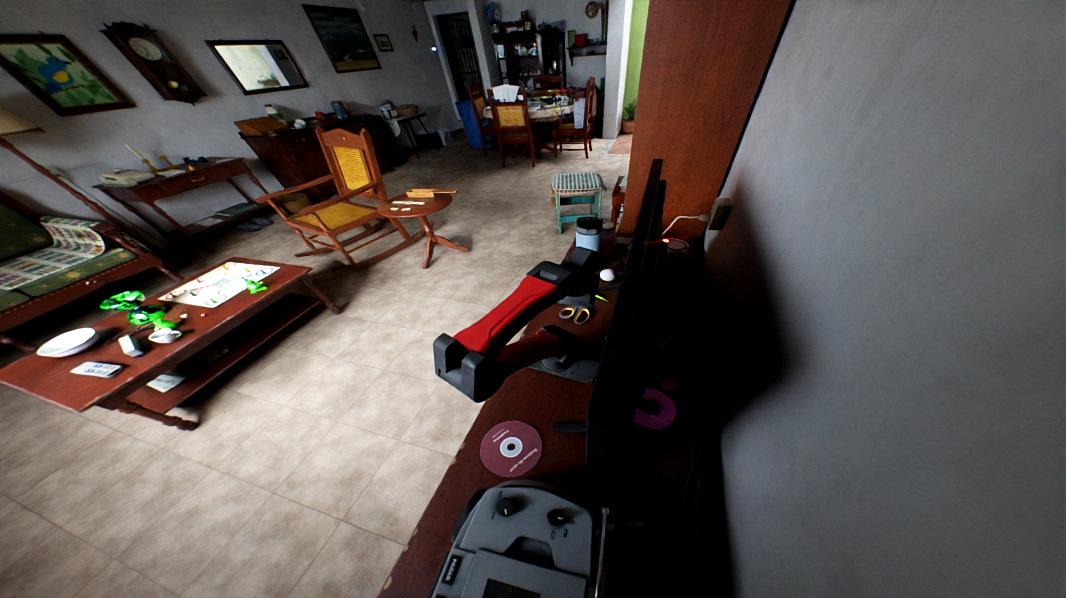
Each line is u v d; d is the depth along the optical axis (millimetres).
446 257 2412
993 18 252
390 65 4530
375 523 1050
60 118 2153
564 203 2567
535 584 387
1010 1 241
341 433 1314
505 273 2188
